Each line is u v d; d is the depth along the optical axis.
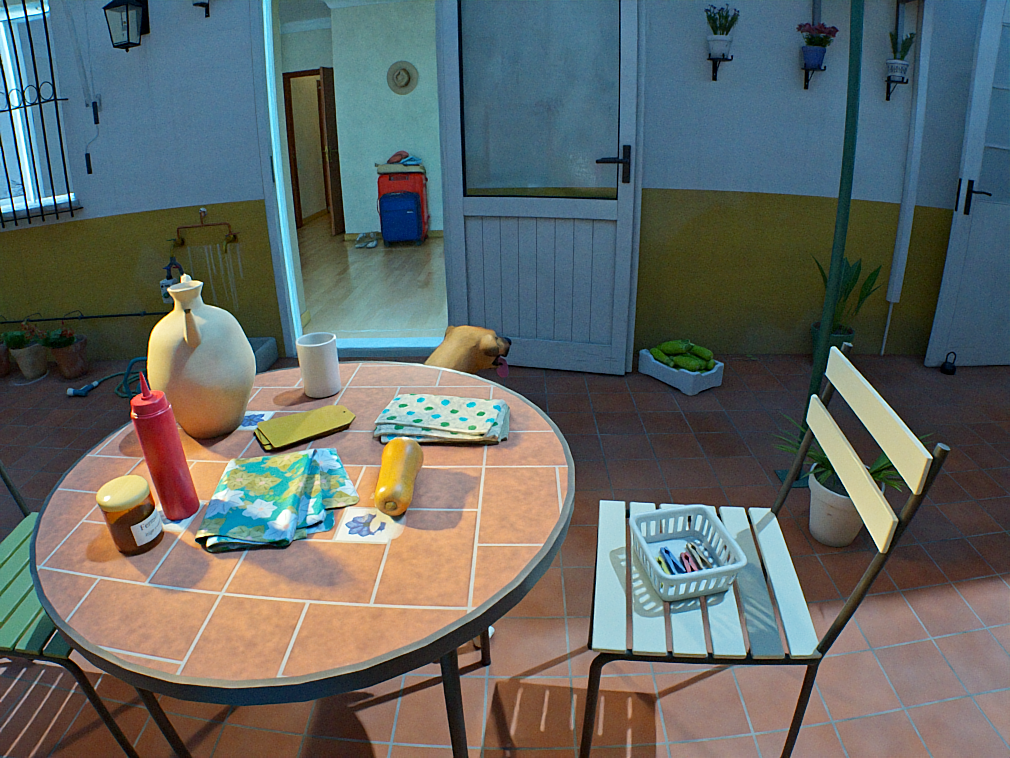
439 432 0.908
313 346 1.022
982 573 1.476
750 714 1.173
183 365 0.840
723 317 3.128
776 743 1.092
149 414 0.661
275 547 0.680
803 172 2.796
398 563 0.658
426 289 4.557
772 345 3.184
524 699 1.261
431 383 1.122
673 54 2.599
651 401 2.682
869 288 2.785
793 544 1.717
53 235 3.001
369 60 5.885
